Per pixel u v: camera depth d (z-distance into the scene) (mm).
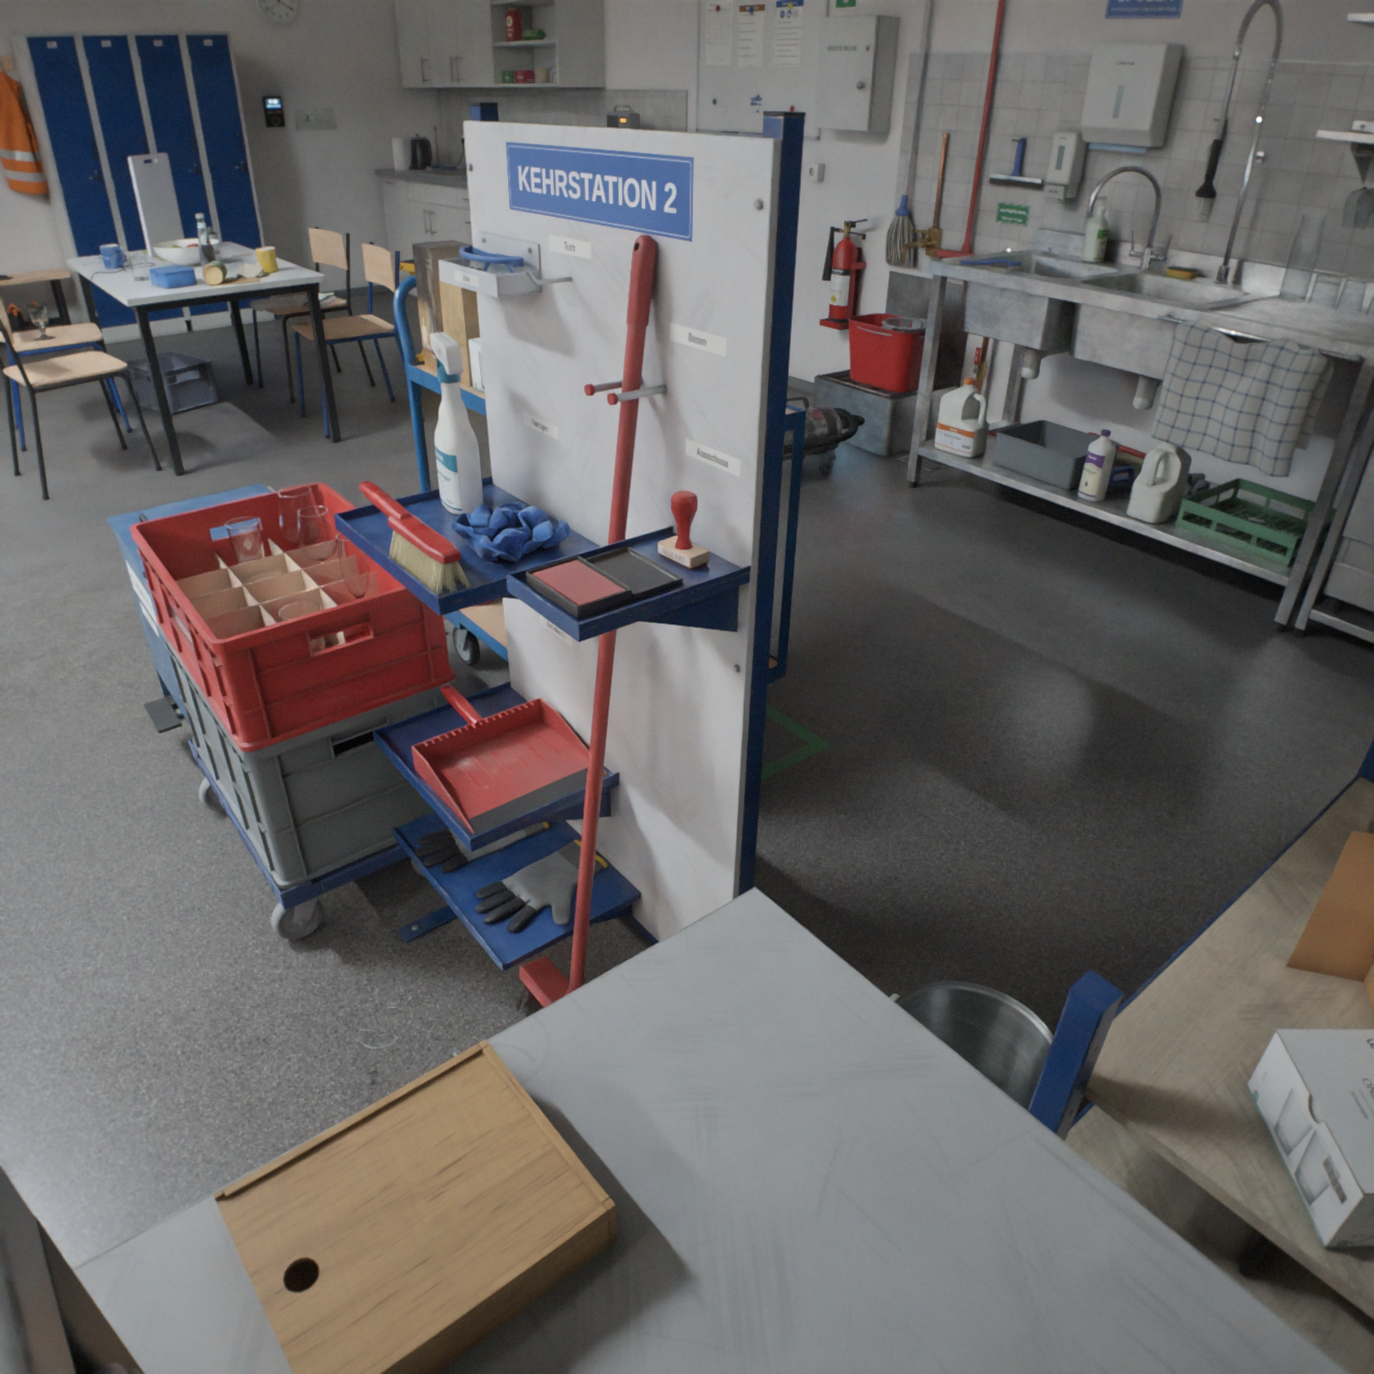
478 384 2152
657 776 1493
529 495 1532
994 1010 1492
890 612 3099
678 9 5103
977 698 2674
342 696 1678
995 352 4299
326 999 1762
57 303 6251
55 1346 162
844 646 2908
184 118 5902
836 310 4764
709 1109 655
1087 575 3364
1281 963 1085
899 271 4560
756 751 1315
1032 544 3583
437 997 1773
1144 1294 549
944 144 4120
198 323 6472
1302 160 3112
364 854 1842
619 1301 546
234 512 1996
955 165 4139
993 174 3986
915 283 4505
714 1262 566
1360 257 3075
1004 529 3699
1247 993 1048
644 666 1420
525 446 1492
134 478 4047
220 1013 1726
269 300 4955
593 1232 553
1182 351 2896
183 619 1715
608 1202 557
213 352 5956
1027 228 3977
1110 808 2271
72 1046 1652
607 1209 554
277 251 7049
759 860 2106
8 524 3621
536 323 1356
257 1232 537
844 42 4199
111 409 4250
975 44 3885
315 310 4137
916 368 4285
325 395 4325
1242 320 2809
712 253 1034
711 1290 552
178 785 2286
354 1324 497
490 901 1628
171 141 5913
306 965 1829
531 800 1535
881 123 4298
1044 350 3787
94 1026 1690
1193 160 3383
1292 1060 872
